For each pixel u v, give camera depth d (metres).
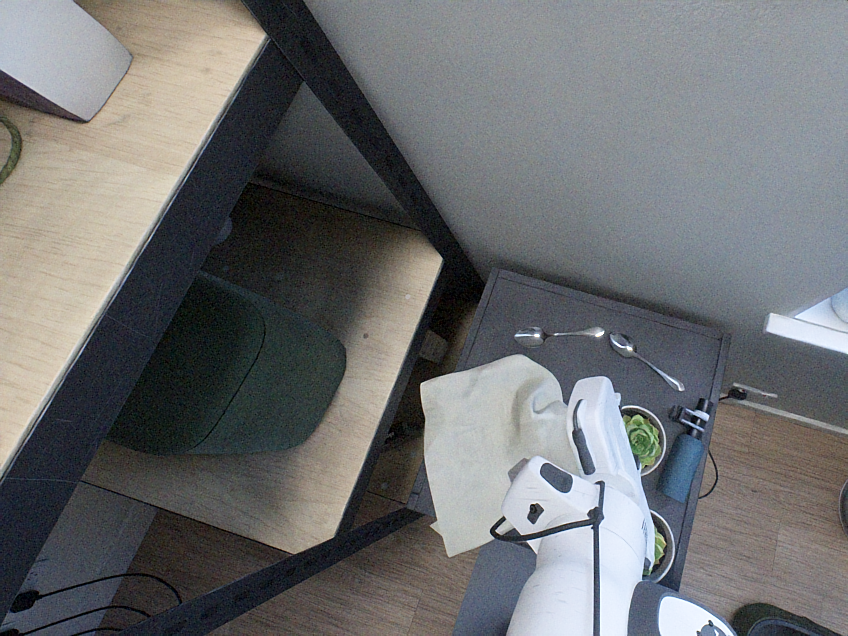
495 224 0.674
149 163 0.280
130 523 1.395
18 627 1.180
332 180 0.698
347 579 1.418
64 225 0.268
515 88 0.377
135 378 0.282
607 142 0.410
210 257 0.714
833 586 1.403
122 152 0.282
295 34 0.325
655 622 0.327
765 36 0.268
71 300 0.255
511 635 0.323
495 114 0.419
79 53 0.272
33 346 0.248
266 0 0.296
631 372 0.757
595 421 0.452
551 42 0.320
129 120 0.288
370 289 0.698
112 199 0.273
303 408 0.578
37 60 0.256
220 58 0.302
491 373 0.742
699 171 0.410
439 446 0.722
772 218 0.446
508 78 0.368
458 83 0.392
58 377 0.244
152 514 1.461
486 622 1.372
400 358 0.668
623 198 0.495
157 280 0.278
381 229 0.726
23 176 0.277
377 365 0.665
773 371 1.016
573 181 0.492
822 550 1.431
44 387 0.241
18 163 0.280
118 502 1.356
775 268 0.545
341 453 0.631
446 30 0.338
